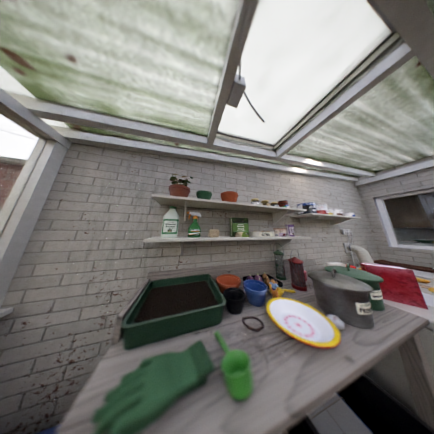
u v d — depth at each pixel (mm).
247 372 234
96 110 561
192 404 216
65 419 197
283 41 416
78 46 369
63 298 519
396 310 482
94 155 689
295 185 1250
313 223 1202
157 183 773
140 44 373
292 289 647
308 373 265
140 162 768
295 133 791
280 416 203
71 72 426
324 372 267
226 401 220
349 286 420
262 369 272
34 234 535
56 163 606
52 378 461
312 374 263
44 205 569
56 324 496
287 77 528
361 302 403
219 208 848
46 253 534
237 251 849
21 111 465
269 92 574
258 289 577
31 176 535
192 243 758
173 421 197
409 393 482
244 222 777
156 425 192
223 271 745
